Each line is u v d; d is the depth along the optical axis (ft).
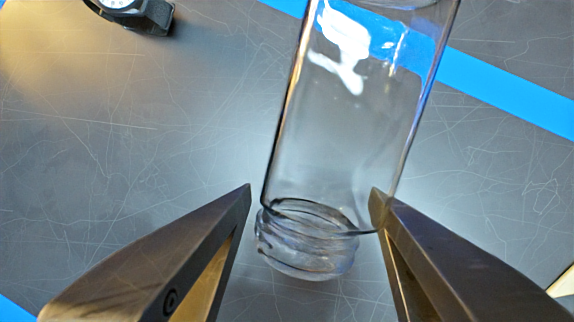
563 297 0.690
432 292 0.253
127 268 0.243
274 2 0.807
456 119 0.741
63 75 0.851
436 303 0.247
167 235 0.290
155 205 0.798
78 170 0.826
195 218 0.324
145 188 0.804
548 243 0.701
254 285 0.758
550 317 0.197
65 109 0.843
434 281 0.249
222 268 0.348
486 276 0.236
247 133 0.788
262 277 0.758
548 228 0.704
